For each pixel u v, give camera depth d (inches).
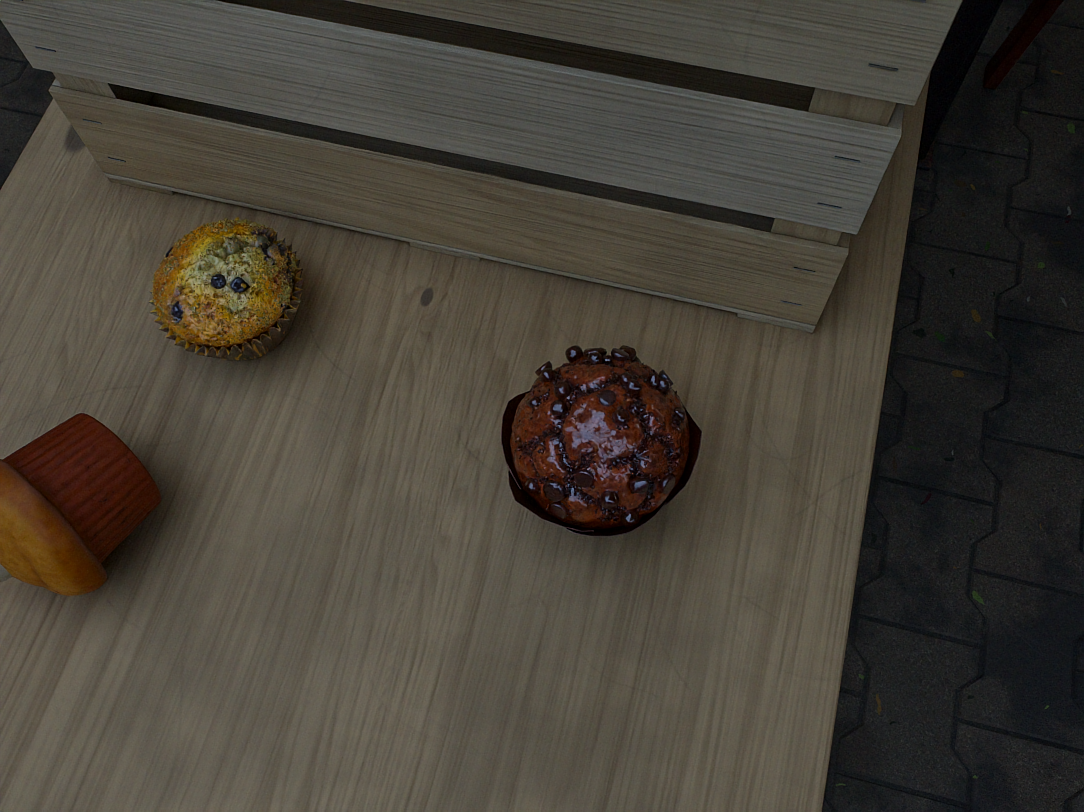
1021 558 54.36
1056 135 65.45
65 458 17.66
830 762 50.49
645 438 16.94
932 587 53.84
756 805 17.34
